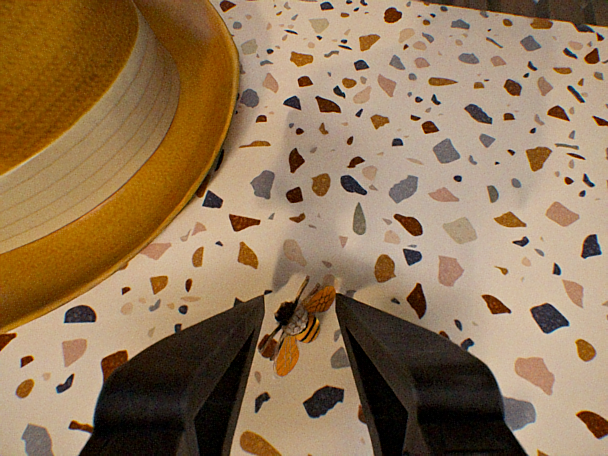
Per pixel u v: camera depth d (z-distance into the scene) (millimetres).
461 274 153
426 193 169
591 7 230
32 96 117
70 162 139
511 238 160
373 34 214
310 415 131
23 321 127
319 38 213
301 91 196
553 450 127
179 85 190
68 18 120
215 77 193
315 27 217
